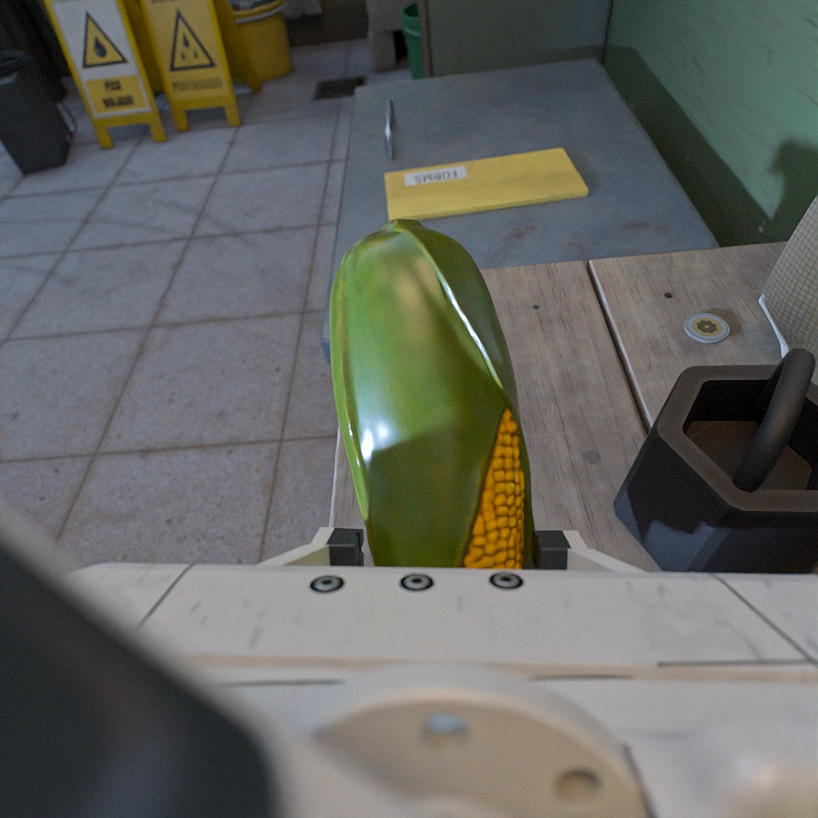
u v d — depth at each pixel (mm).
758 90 705
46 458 1139
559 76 984
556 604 116
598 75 968
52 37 2627
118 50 1943
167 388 1234
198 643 105
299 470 1049
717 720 86
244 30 2255
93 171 2012
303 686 96
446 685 71
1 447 1173
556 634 106
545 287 357
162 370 1274
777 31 658
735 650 100
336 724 72
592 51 1287
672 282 348
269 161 1908
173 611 116
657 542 225
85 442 1156
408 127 916
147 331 1373
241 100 2304
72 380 1286
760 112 705
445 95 984
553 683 96
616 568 148
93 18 1892
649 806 72
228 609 116
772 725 68
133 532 1001
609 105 888
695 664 96
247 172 1872
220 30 2120
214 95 2075
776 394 177
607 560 154
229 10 2051
